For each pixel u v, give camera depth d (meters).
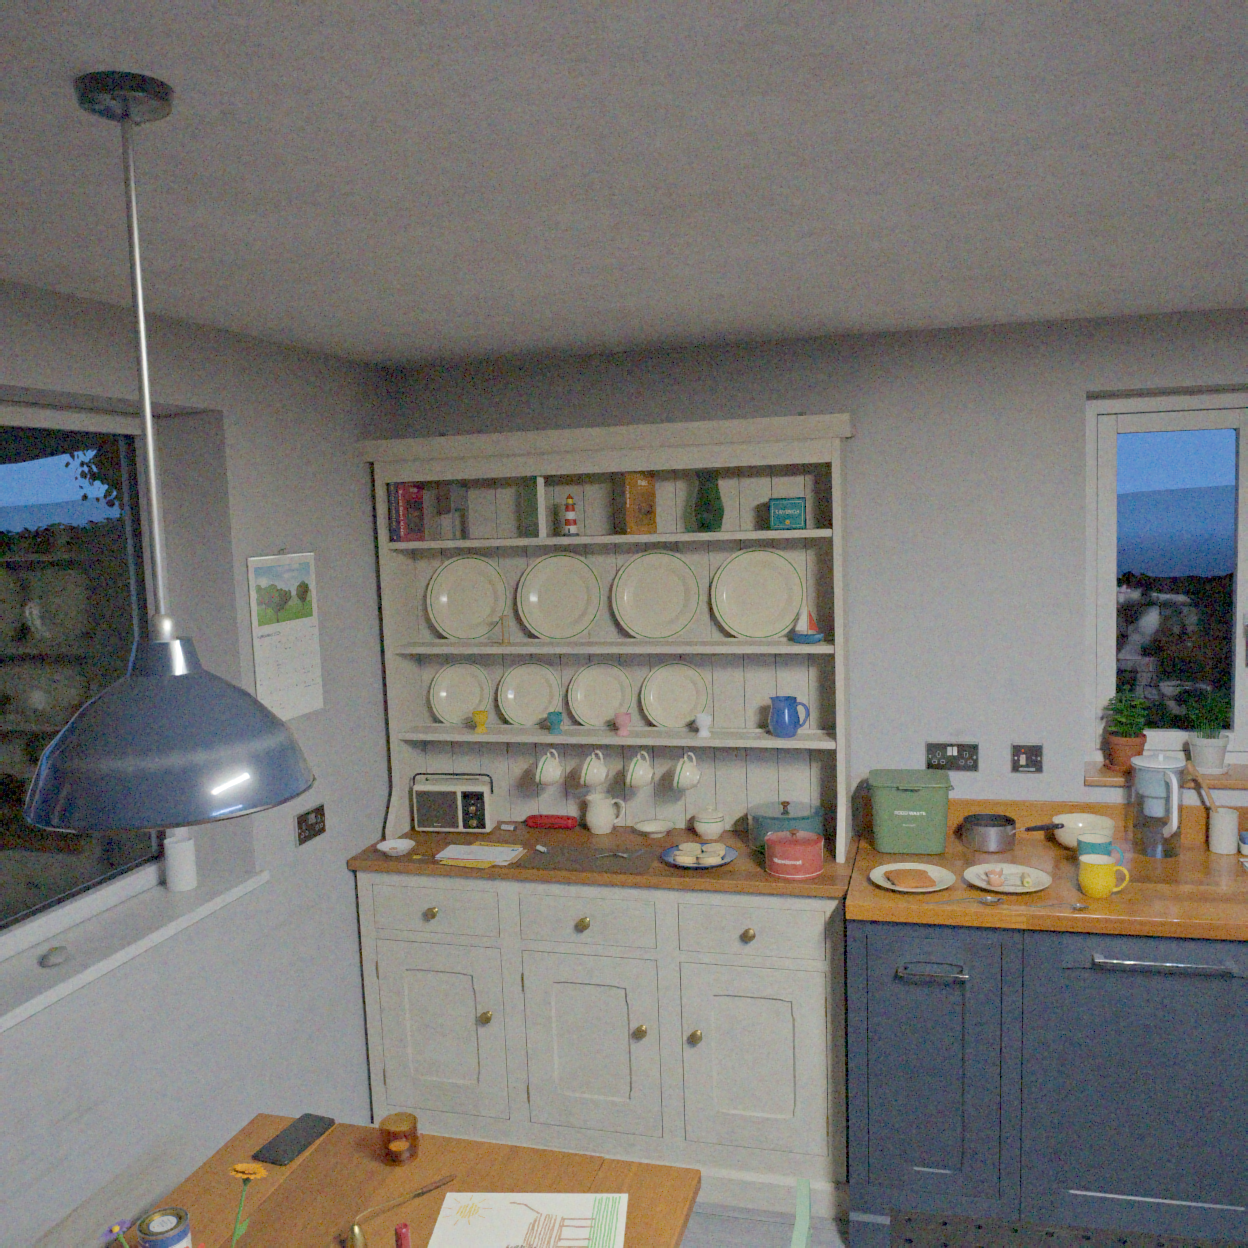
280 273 2.075
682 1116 3.010
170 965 2.443
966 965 2.621
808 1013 2.885
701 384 3.237
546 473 3.156
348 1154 1.954
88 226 1.689
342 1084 3.143
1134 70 1.212
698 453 3.035
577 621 3.336
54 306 2.131
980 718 3.129
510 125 1.329
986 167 1.564
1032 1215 2.642
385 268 2.072
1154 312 2.883
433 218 1.735
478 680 3.466
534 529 3.244
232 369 2.681
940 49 1.143
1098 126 1.398
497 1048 3.137
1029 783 3.112
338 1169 1.908
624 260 2.083
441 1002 3.179
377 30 1.051
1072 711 3.061
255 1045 2.745
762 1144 2.957
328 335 2.800
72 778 1.112
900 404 3.095
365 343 2.953
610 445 3.083
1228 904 2.537
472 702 3.467
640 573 3.295
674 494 3.256
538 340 3.020
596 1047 3.065
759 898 2.887
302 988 2.953
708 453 3.028
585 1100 3.082
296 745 1.254
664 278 2.261
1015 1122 2.630
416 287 2.256
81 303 2.200
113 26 1.013
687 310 2.642
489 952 3.111
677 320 2.779
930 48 1.140
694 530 3.252
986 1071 2.635
